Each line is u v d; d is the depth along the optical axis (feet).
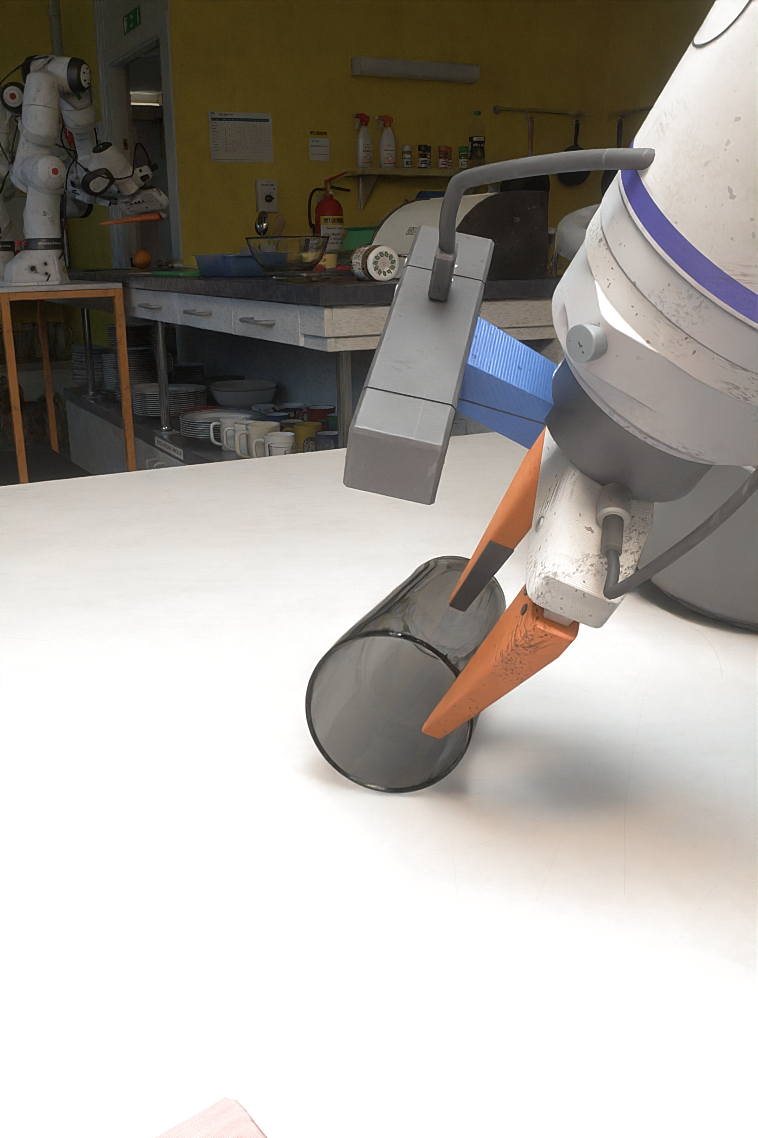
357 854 1.436
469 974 1.195
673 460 1.137
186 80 14.865
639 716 1.843
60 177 10.540
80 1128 0.986
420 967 1.208
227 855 1.438
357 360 10.864
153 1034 1.107
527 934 1.263
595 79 17.939
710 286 0.929
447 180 17.141
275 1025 1.119
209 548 2.909
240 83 15.223
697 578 2.202
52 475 12.230
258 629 2.289
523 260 7.576
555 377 1.208
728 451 1.056
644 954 1.223
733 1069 1.047
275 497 3.490
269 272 7.867
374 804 1.565
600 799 1.569
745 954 1.219
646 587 2.531
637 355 1.004
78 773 1.668
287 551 2.870
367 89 16.127
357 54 15.913
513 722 1.827
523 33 17.097
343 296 6.932
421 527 3.095
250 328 8.163
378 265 7.244
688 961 1.209
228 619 2.352
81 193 12.366
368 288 6.999
